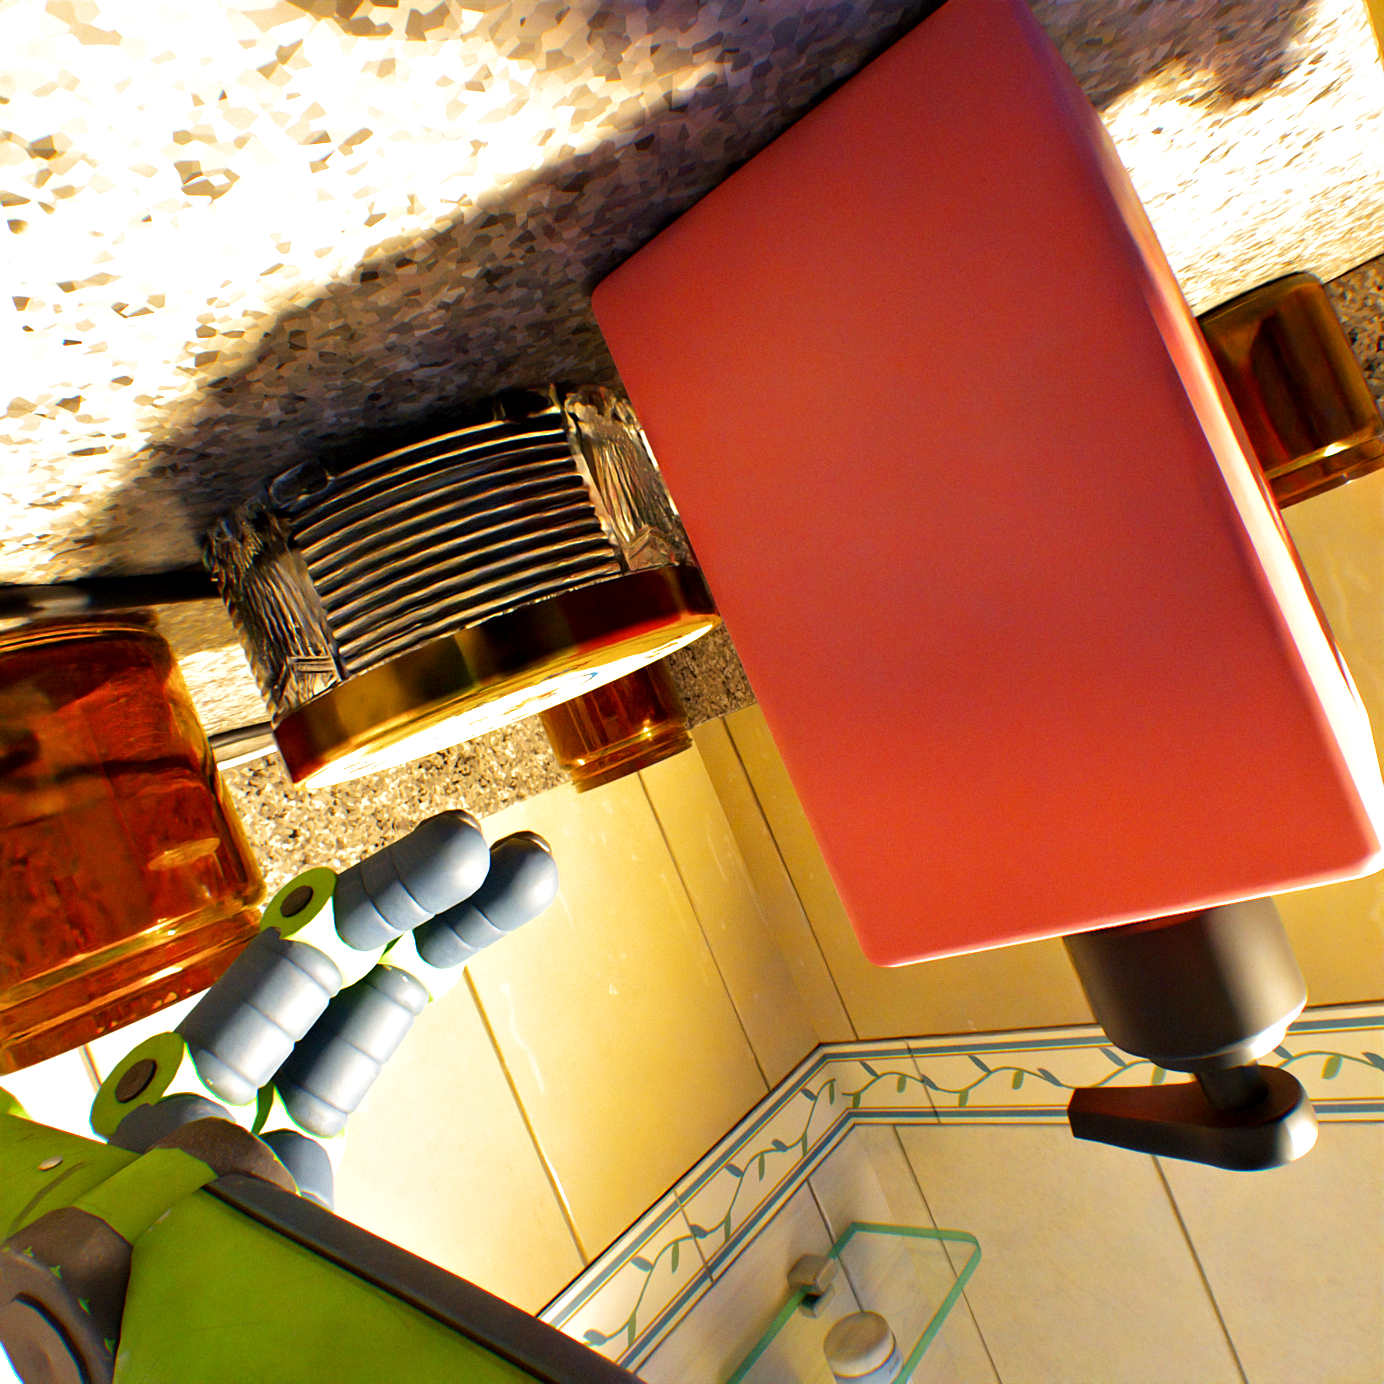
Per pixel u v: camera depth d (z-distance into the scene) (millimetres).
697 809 778
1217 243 297
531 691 212
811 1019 791
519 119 114
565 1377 72
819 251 136
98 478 158
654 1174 642
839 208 133
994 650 134
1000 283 124
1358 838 114
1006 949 660
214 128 96
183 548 202
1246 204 268
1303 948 536
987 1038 685
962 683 138
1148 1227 639
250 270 121
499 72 105
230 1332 74
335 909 146
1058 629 129
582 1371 73
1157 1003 152
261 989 139
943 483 133
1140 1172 634
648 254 152
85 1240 81
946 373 130
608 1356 577
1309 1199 566
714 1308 640
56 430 138
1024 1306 722
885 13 121
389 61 97
